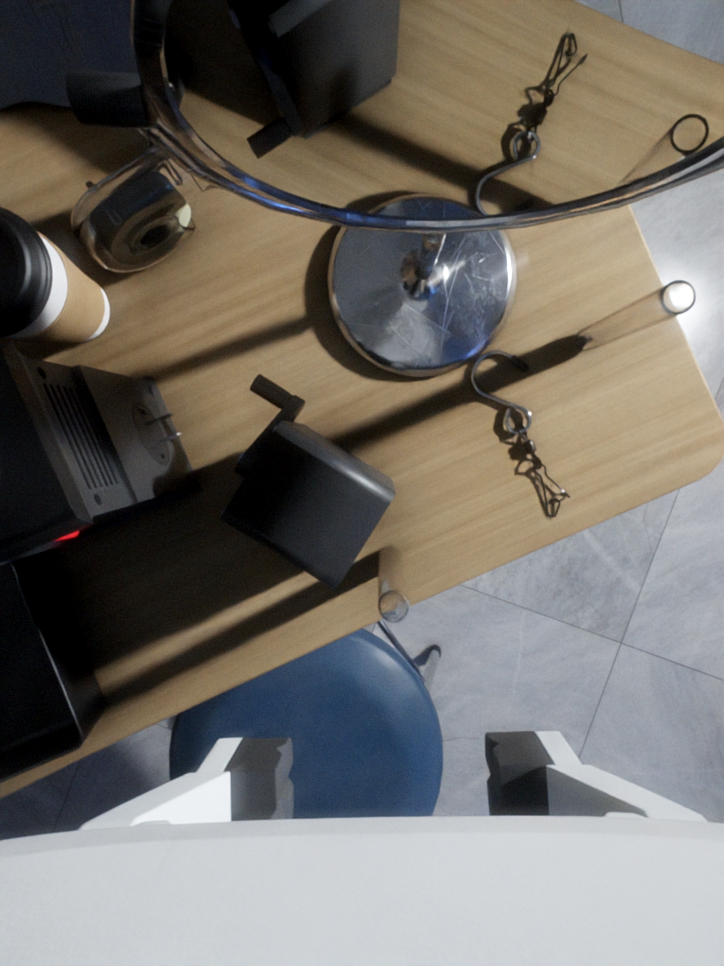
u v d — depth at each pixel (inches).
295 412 13.93
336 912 2.38
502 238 15.51
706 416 16.07
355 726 27.81
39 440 9.74
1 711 16.60
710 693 46.26
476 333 15.59
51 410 10.71
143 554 16.50
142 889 2.58
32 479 9.79
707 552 45.77
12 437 9.76
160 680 16.66
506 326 16.04
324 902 2.43
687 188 44.51
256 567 16.47
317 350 16.15
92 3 15.80
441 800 47.03
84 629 16.62
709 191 44.49
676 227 44.64
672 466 16.15
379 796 27.95
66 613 16.31
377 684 27.92
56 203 16.08
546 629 46.25
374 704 27.77
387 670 28.19
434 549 16.36
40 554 16.20
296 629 16.53
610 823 2.92
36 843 3.01
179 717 28.67
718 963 2.23
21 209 16.11
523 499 16.26
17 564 15.00
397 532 16.36
